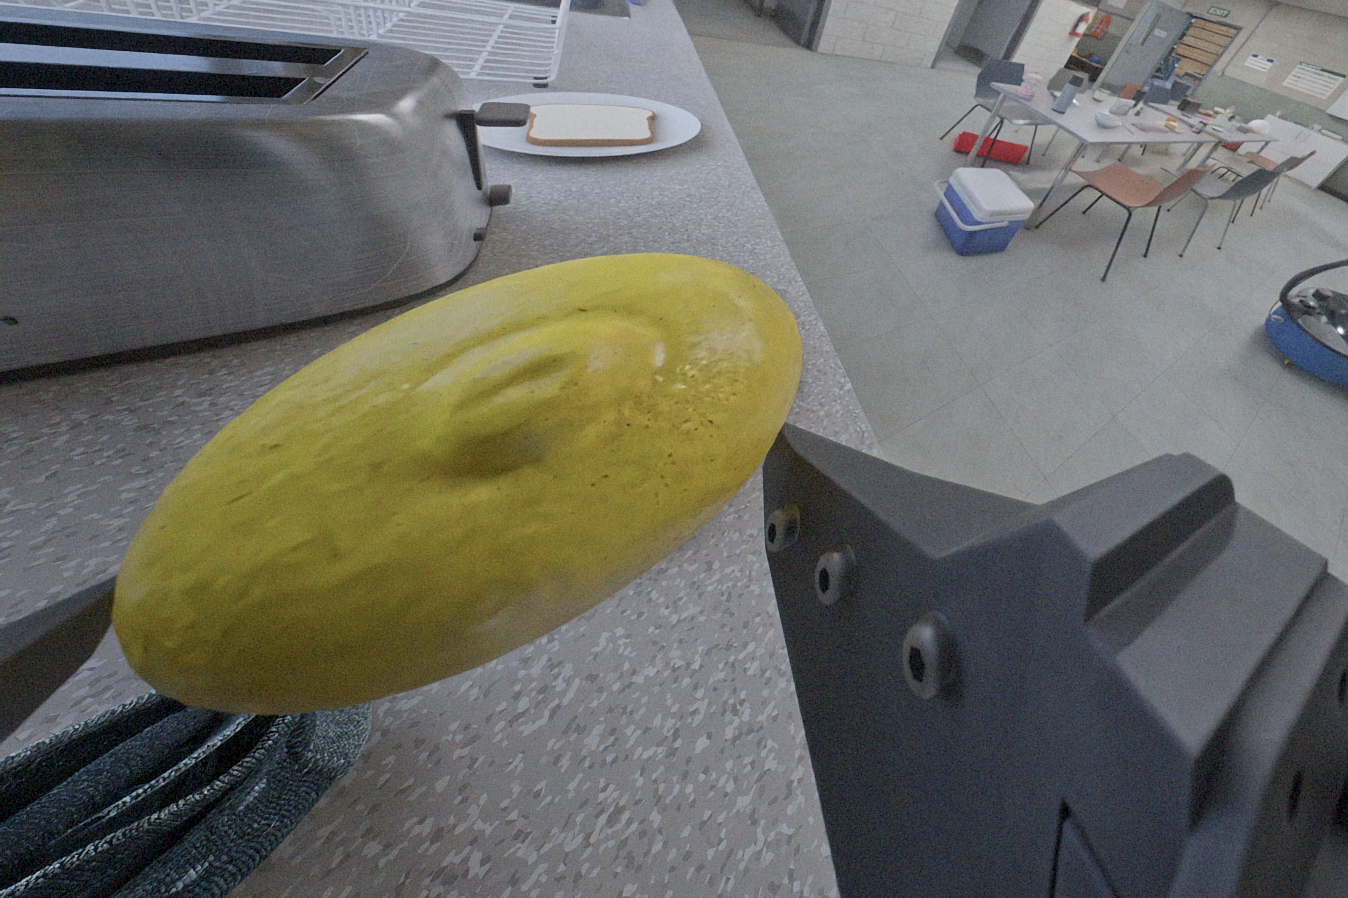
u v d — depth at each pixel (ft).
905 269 5.020
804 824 0.531
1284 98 19.153
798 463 0.234
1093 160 11.410
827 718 0.167
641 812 0.505
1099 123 6.791
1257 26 20.013
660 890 0.470
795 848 0.515
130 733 0.368
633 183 1.483
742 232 1.437
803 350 1.115
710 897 0.475
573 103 1.763
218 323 0.730
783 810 0.535
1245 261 8.501
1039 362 4.383
